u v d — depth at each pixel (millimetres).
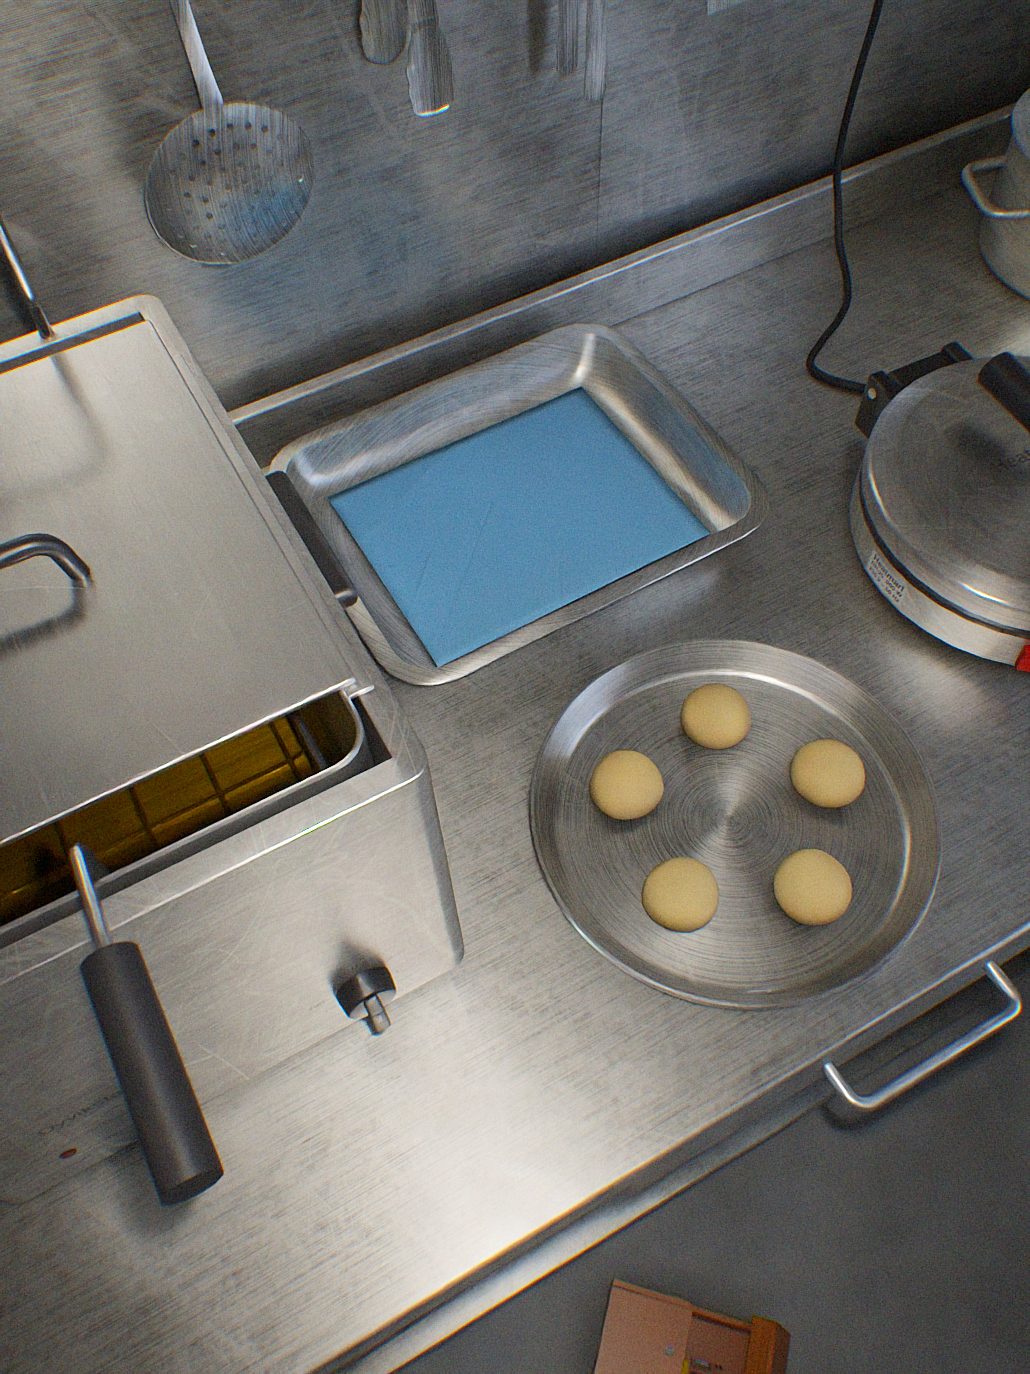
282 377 911
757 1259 1421
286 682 494
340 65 742
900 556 787
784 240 1039
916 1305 1389
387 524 892
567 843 744
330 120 767
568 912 697
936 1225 1436
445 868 573
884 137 1050
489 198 880
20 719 488
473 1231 623
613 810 733
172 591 523
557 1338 1382
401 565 869
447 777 774
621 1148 644
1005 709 790
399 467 924
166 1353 597
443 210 868
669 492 901
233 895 474
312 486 907
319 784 477
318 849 481
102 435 578
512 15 775
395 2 720
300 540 548
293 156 726
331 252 846
